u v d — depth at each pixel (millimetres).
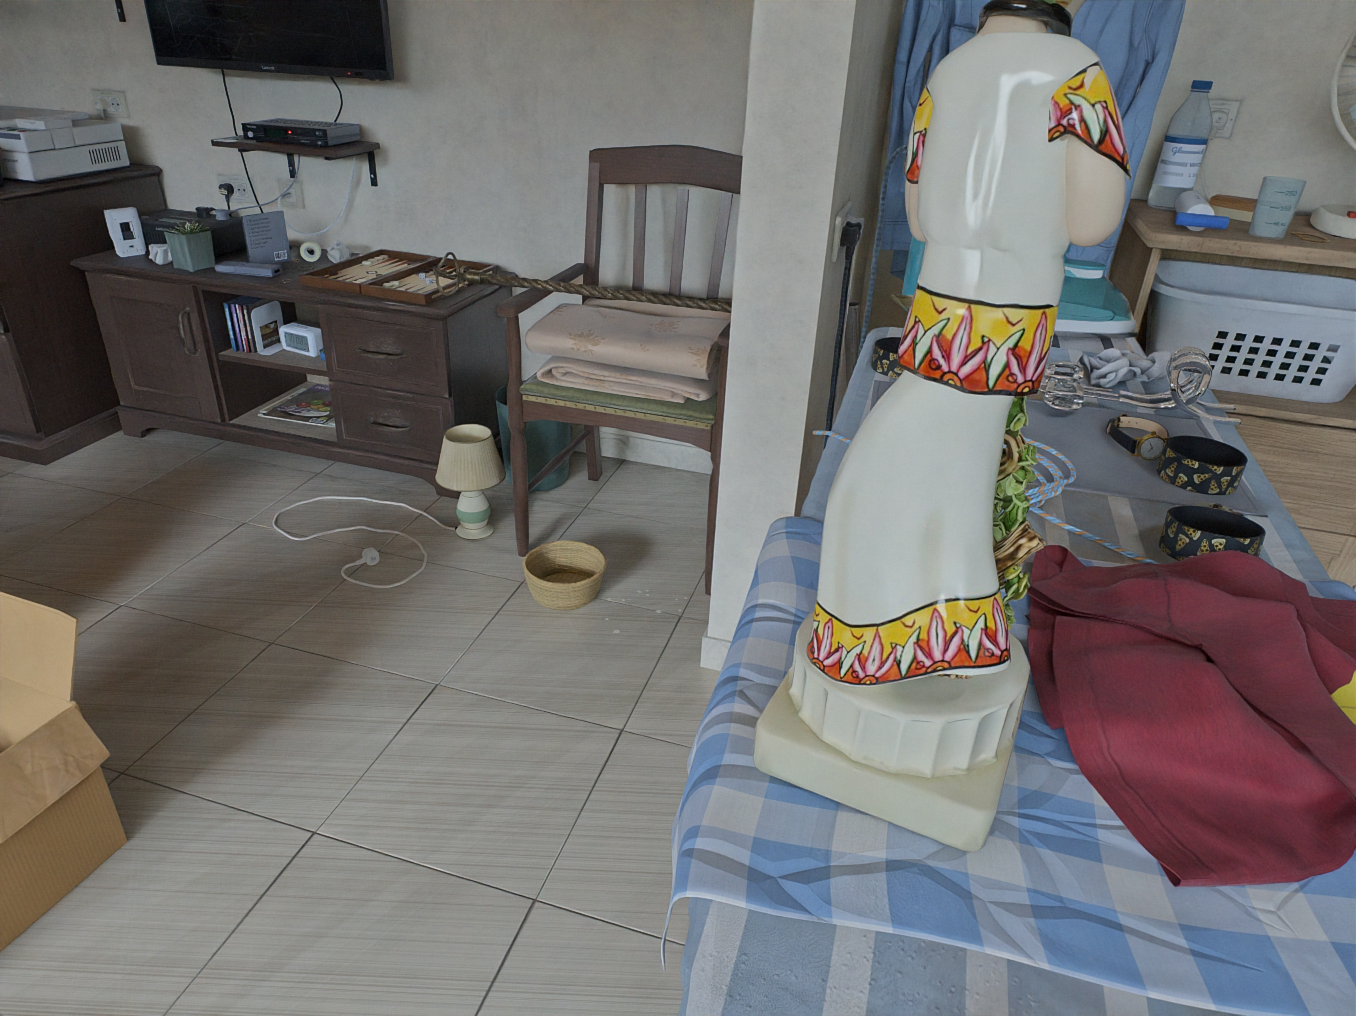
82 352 2680
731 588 1821
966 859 401
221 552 2243
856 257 2021
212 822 1509
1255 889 392
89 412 2739
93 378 2732
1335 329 1776
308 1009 1236
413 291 2375
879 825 416
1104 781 443
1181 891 390
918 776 406
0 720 1444
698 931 366
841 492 398
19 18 2740
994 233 322
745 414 1639
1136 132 1687
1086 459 780
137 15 2620
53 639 1325
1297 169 1969
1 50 2811
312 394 2853
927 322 346
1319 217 1803
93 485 2520
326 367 2541
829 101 1364
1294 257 1670
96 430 2755
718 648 1887
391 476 2640
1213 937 370
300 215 2762
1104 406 900
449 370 2376
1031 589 582
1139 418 834
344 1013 1233
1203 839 411
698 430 1974
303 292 2363
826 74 1348
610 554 2310
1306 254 1662
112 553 2218
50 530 2300
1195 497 724
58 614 1318
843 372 2230
